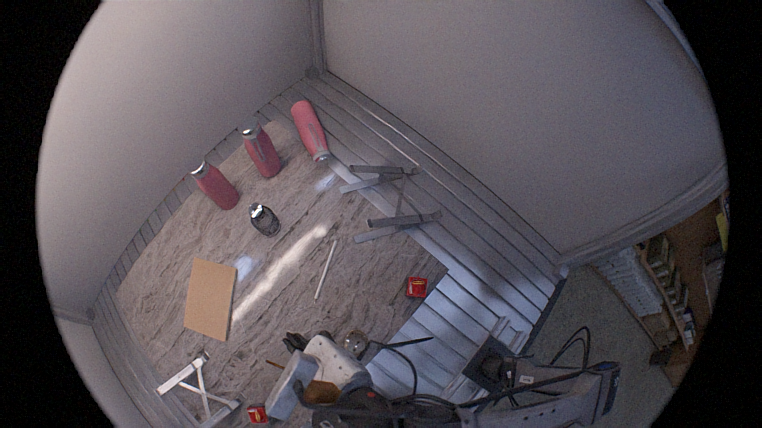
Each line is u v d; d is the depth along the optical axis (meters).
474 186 0.839
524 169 0.673
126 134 0.466
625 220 0.493
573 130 0.479
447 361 0.646
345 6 0.649
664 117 0.268
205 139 0.756
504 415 0.225
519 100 0.536
